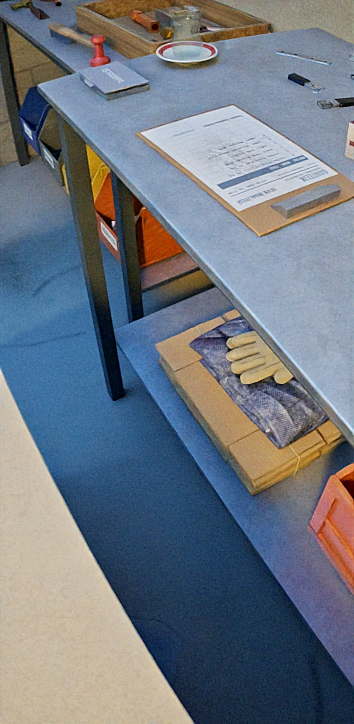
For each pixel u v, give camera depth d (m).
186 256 1.584
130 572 1.196
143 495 1.314
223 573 1.192
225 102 0.769
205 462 1.121
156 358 1.284
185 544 1.237
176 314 1.366
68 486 1.329
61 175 1.779
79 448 1.394
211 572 1.194
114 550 1.228
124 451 1.388
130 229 1.338
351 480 0.897
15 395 1.495
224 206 0.603
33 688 0.434
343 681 1.025
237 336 1.129
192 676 1.047
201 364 1.181
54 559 0.514
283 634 1.100
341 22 0.958
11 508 0.547
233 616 1.130
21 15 1.426
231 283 0.531
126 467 1.361
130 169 0.656
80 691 0.434
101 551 1.227
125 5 1.295
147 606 1.146
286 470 1.076
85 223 1.036
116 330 1.338
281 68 0.857
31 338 1.619
